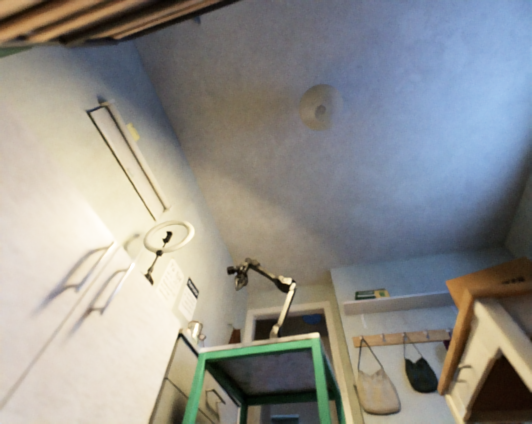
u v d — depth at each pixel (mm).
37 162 583
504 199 2328
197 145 2196
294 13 1644
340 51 1748
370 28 1666
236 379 1095
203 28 1716
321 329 3709
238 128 2091
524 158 2101
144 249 1499
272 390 1139
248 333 2848
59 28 486
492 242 2620
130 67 1697
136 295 810
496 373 750
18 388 473
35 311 523
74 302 608
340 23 1660
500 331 637
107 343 675
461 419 971
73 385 570
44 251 562
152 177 1619
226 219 2642
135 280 818
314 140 2113
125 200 1419
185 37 1751
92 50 1383
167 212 1722
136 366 757
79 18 474
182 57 1821
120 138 1445
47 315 544
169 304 1635
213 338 2146
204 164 2295
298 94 1918
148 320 842
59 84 1143
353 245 2749
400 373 1980
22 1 322
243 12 1655
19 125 560
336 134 2075
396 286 2580
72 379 570
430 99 1888
